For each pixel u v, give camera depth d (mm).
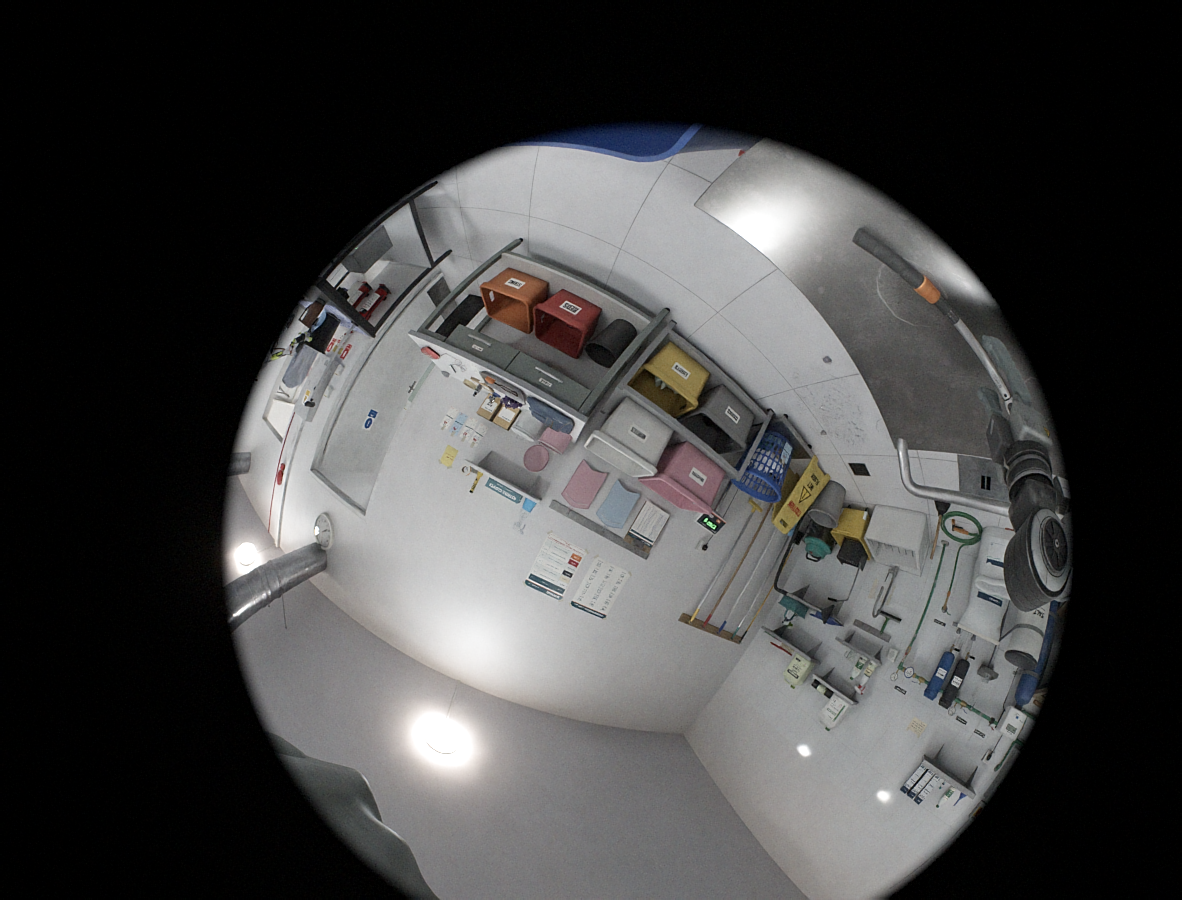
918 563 1237
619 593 1979
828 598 1969
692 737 2543
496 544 1596
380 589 1294
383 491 1192
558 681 1968
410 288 626
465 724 1318
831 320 205
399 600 1376
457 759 1001
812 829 913
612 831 1047
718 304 894
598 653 2034
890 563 1590
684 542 2071
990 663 480
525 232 589
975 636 691
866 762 1005
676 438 1480
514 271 792
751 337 1010
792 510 1811
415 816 418
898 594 1484
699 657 2418
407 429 1173
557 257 818
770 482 1517
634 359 1612
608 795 1386
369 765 459
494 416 1348
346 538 1096
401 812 371
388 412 1559
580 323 1015
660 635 2195
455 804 683
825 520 1936
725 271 671
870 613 1659
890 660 1316
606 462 1734
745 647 2628
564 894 414
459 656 1631
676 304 1013
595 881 580
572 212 462
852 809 807
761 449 1580
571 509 1726
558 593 1817
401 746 765
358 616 1218
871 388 261
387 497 1215
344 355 651
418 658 1495
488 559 1595
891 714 1077
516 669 1820
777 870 745
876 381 242
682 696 2485
